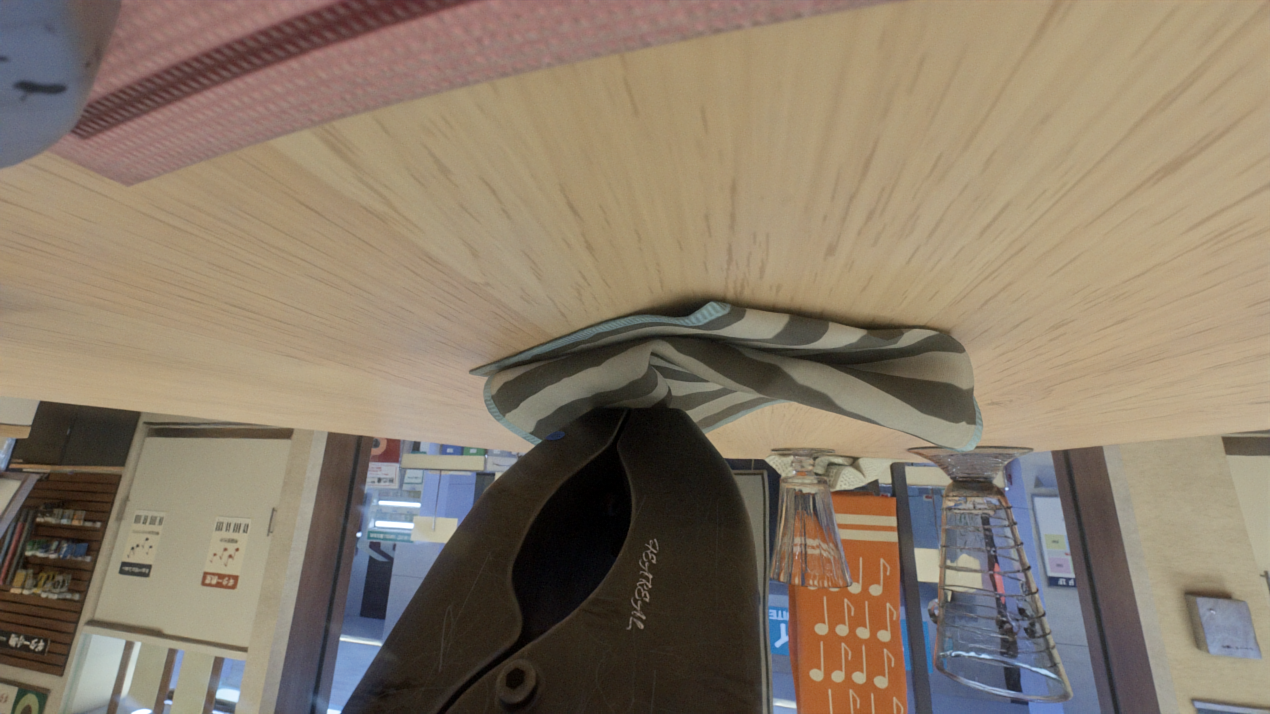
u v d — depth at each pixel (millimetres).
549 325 126
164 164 60
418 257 88
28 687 3719
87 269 98
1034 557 5529
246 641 3369
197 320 132
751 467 1326
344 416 380
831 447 550
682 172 61
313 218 75
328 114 51
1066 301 98
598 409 150
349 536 3927
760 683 69
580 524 121
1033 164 57
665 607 80
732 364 118
